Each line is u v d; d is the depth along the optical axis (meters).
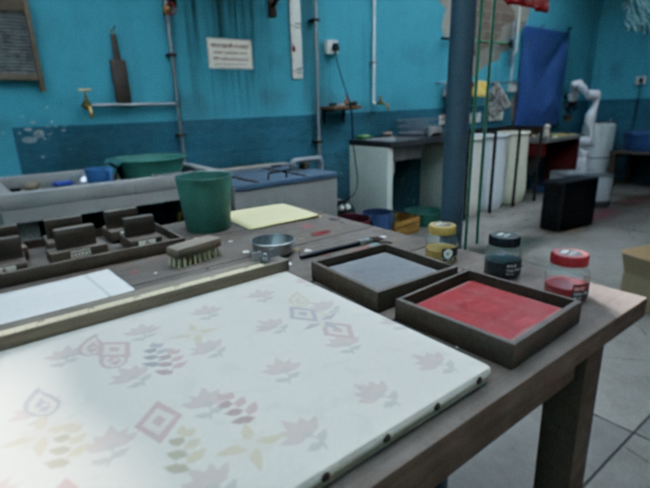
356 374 0.421
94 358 0.462
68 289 0.676
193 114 2.824
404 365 0.434
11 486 0.310
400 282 0.630
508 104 4.501
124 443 0.345
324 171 2.869
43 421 0.372
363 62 3.544
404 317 0.549
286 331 0.504
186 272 0.748
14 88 2.266
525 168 4.641
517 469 1.359
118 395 0.402
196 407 0.382
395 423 0.358
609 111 5.732
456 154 0.880
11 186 2.298
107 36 2.459
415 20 3.782
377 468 0.338
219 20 2.802
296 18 3.103
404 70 3.824
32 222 1.957
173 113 2.749
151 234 0.858
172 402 0.390
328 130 3.475
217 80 2.871
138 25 2.539
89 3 2.381
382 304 0.584
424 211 4.150
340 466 0.325
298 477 0.308
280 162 3.251
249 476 0.310
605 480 1.316
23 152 2.341
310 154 3.420
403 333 0.493
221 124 2.946
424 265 0.702
